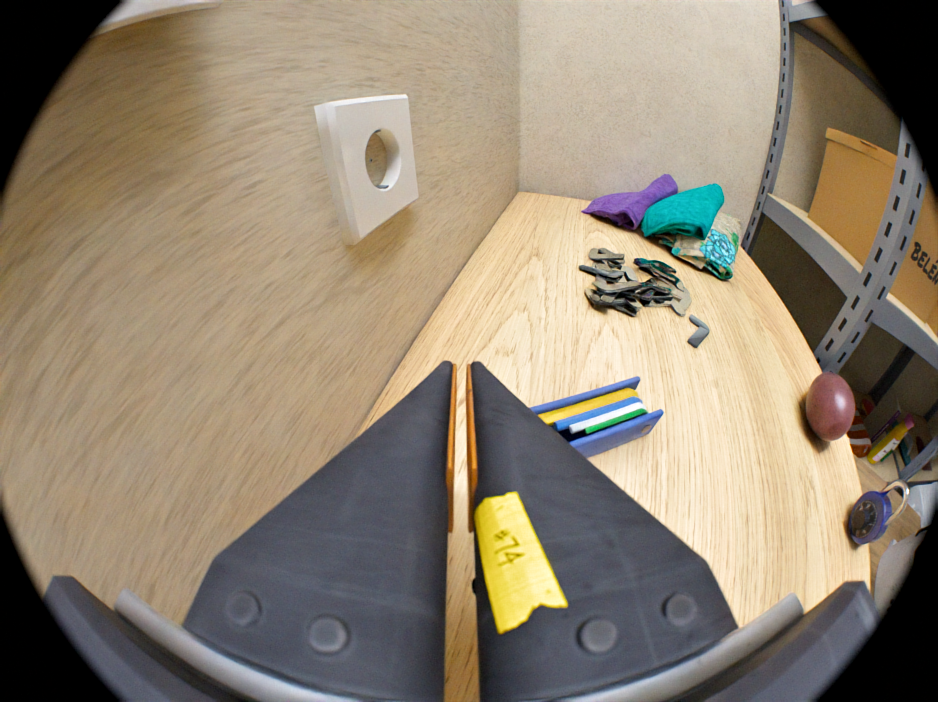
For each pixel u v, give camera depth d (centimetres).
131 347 6.2
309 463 17.0
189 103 5.3
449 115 24.1
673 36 27.4
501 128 40.6
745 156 37.3
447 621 12.5
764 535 12.5
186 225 7.4
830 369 22.7
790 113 24.7
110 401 5.4
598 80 40.4
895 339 31.0
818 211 27.4
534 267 36.6
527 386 23.8
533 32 36.9
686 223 34.7
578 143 51.3
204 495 9.5
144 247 6.0
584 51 36.9
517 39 37.3
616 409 18.8
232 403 11.1
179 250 7.4
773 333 26.9
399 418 6.2
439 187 26.4
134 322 6.2
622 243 42.0
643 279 34.6
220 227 8.8
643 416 17.9
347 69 11.4
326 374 17.5
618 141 47.9
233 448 11.3
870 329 37.6
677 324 28.4
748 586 10.4
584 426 18.0
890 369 36.0
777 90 23.2
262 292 11.8
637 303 28.9
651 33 28.9
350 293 18.3
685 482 16.9
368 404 23.0
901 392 34.5
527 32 37.2
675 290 31.9
